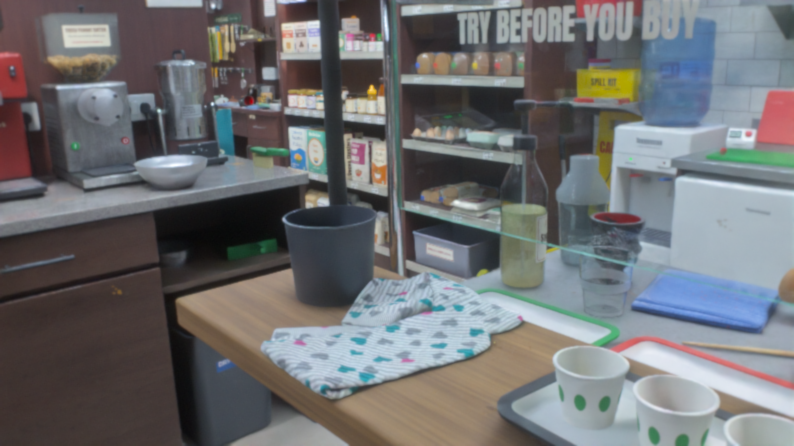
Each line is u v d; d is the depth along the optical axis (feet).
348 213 2.761
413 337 2.211
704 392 1.544
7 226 5.360
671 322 3.109
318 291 2.518
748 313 3.098
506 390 1.887
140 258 6.134
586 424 1.656
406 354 2.091
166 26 7.957
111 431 6.236
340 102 2.829
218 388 7.283
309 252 2.477
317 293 2.523
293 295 2.660
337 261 2.477
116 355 6.145
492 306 2.444
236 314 2.484
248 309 2.529
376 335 2.204
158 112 7.373
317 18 14.870
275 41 16.997
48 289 5.730
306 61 14.883
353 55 12.525
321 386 1.846
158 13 7.870
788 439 1.391
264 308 2.535
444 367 2.032
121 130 6.958
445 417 1.760
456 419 1.749
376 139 13.165
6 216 5.553
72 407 5.967
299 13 14.564
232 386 7.399
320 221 2.766
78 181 6.463
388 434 1.693
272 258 7.314
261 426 7.779
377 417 1.769
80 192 6.432
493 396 1.857
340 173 2.891
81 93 6.647
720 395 1.821
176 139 7.503
